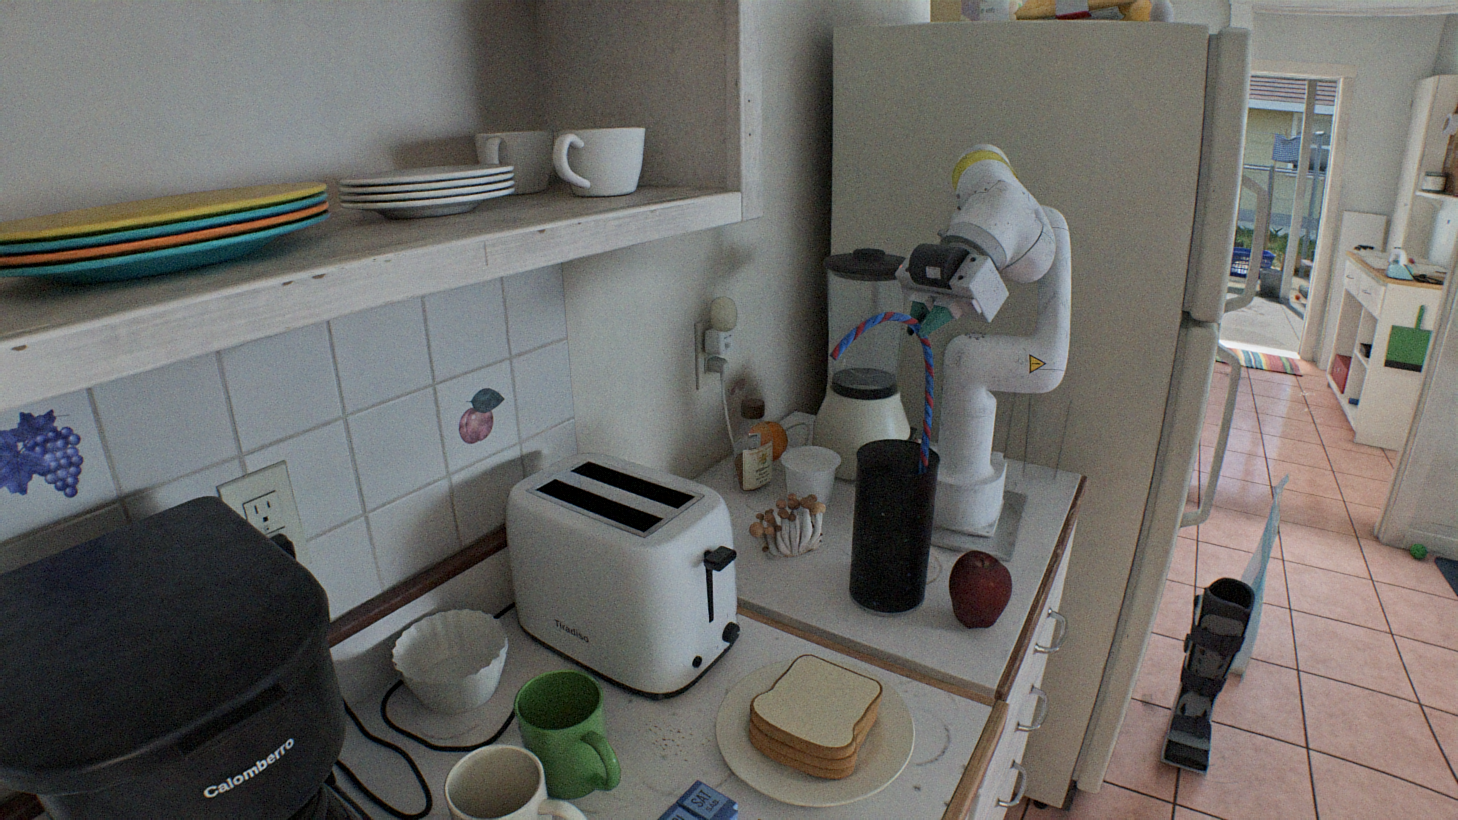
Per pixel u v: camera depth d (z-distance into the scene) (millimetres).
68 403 478
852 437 1196
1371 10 2039
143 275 365
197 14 510
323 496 687
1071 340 1236
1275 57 4230
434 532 813
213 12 520
